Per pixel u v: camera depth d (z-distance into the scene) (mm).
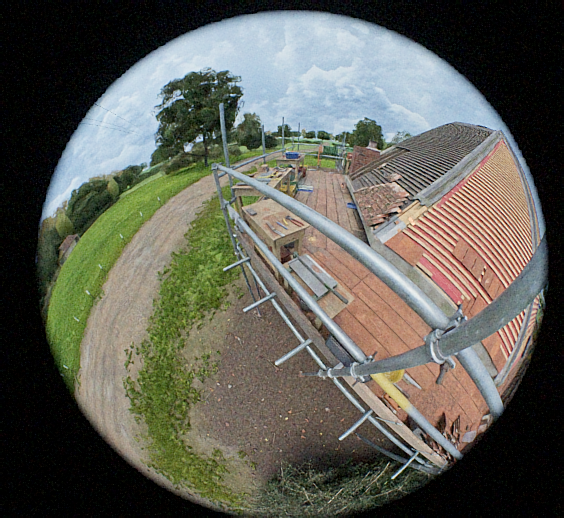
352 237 357
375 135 32619
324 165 18565
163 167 21973
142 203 11992
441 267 1202
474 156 697
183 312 3743
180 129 11396
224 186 11157
